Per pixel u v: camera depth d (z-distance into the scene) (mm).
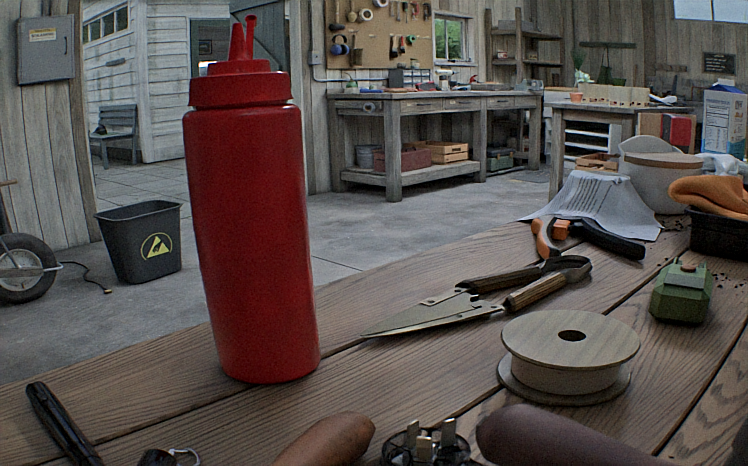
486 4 4988
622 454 157
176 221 2475
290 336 345
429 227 3250
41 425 287
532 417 179
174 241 2497
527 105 4743
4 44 2333
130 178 5257
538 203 3808
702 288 399
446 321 430
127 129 6360
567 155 5283
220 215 307
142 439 287
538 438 170
